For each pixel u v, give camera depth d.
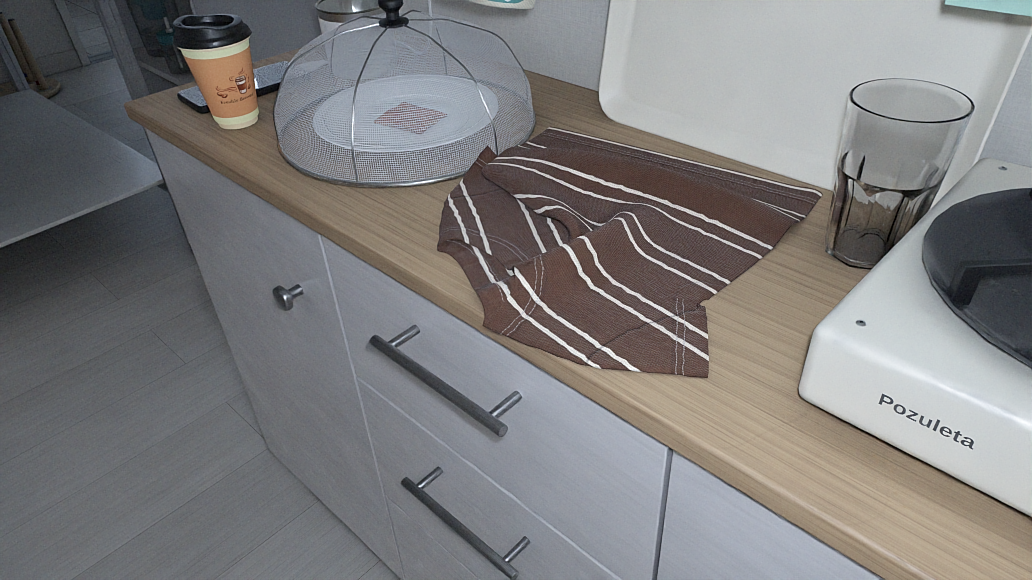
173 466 1.463
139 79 1.800
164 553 1.304
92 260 2.081
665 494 0.516
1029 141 0.599
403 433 0.804
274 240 0.801
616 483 0.543
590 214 0.649
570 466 0.580
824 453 0.428
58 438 1.538
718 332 0.518
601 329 0.522
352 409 0.886
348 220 0.664
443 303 0.579
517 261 0.594
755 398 0.465
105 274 2.021
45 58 3.289
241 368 1.171
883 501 0.400
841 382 0.415
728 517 0.468
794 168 0.693
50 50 3.298
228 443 1.505
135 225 2.228
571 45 0.886
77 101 3.057
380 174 0.733
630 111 0.806
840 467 0.420
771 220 0.612
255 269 0.893
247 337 1.061
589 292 0.557
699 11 0.719
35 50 3.258
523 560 0.735
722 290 0.557
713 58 0.725
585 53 0.876
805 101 0.676
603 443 0.530
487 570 0.821
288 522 1.344
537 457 0.612
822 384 0.425
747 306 0.540
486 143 0.781
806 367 0.429
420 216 0.664
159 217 2.261
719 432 0.444
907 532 0.385
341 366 0.842
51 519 1.375
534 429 0.592
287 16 1.358
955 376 0.375
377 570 1.257
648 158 0.731
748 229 0.612
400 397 0.761
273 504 1.377
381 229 0.649
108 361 1.727
